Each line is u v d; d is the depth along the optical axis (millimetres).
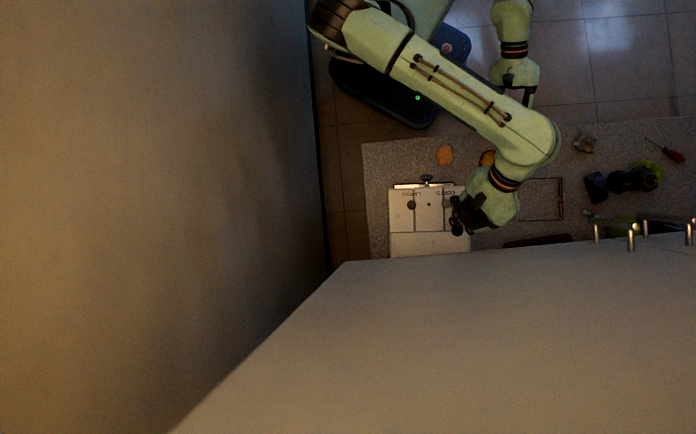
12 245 444
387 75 2015
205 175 955
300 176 1844
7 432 413
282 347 339
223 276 1002
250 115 1282
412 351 304
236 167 1143
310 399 239
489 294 451
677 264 481
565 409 195
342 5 652
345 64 2035
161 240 755
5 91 447
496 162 710
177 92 851
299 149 1866
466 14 2221
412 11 1237
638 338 271
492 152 1334
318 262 2045
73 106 554
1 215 433
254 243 1229
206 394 852
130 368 626
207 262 928
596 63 2152
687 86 2100
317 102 2318
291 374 280
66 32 545
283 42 1731
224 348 964
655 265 491
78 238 548
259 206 1299
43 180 495
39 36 499
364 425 204
